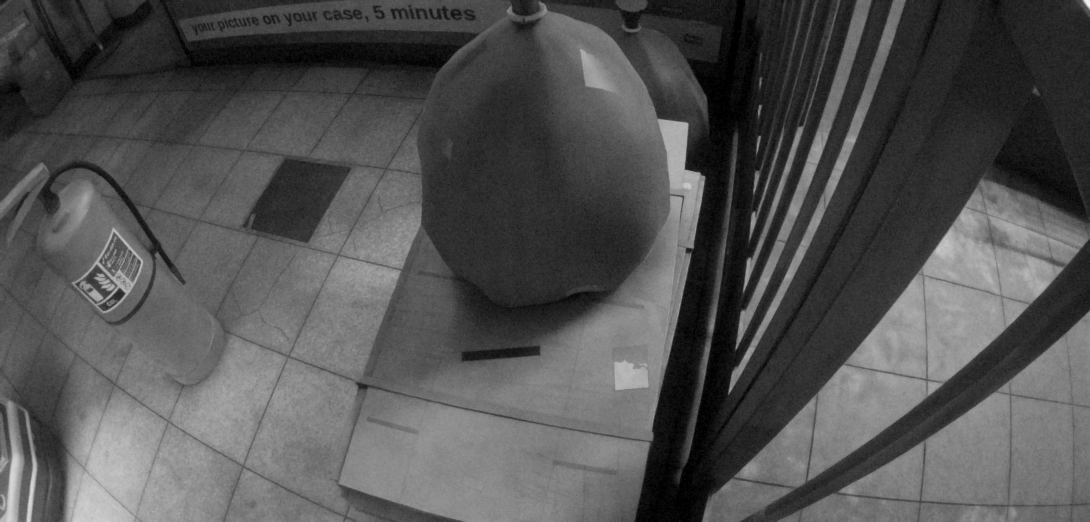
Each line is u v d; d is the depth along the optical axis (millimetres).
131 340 1003
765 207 812
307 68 1878
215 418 1161
